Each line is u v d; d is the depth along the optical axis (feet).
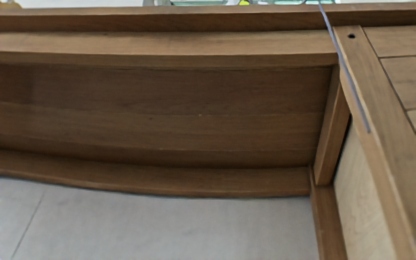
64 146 3.367
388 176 1.350
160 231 2.953
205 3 7.675
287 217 3.089
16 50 2.315
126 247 2.776
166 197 3.318
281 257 2.706
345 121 2.626
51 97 2.965
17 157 3.425
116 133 3.190
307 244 2.808
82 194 3.278
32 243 2.720
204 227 3.009
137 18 2.490
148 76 2.780
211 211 3.176
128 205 3.203
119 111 3.017
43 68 2.777
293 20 2.484
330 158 2.890
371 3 2.525
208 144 3.231
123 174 3.349
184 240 2.876
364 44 2.260
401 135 1.537
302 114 2.995
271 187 3.222
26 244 2.706
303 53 2.269
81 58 2.323
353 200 2.450
